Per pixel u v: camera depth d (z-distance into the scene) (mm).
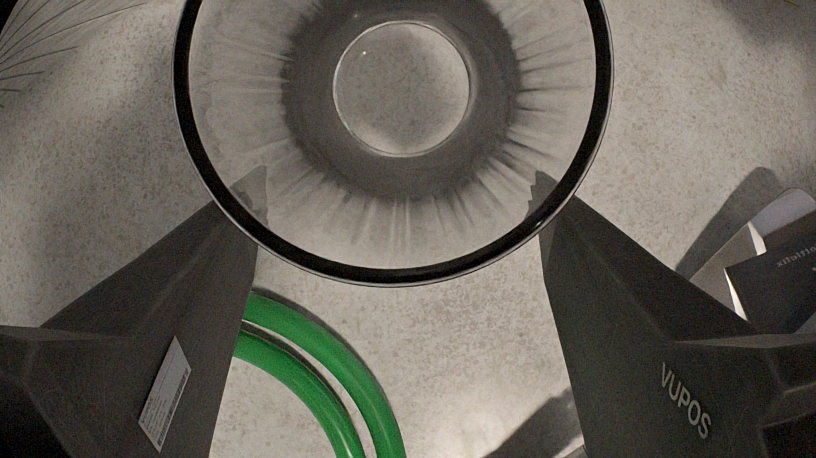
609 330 94
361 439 284
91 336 68
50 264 278
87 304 79
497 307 289
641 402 84
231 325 110
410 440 286
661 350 78
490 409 288
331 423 270
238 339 270
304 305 285
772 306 275
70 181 279
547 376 290
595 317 99
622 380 90
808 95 302
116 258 280
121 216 281
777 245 272
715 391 64
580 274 104
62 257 278
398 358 286
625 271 91
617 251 97
